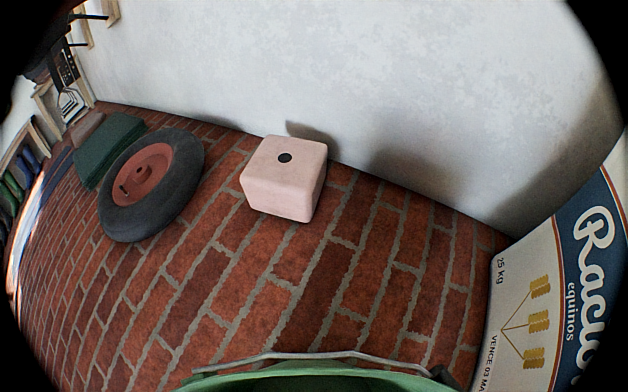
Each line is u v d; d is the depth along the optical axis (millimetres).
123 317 270
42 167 611
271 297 339
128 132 559
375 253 389
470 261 368
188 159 423
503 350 181
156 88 602
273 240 402
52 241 324
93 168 456
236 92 478
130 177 432
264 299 336
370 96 347
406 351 276
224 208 442
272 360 273
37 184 502
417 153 392
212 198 457
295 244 399
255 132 577
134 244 375
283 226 420
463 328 285
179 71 484
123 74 611
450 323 296
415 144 379
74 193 459
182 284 338
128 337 247
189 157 427
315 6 242
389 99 333
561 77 101
